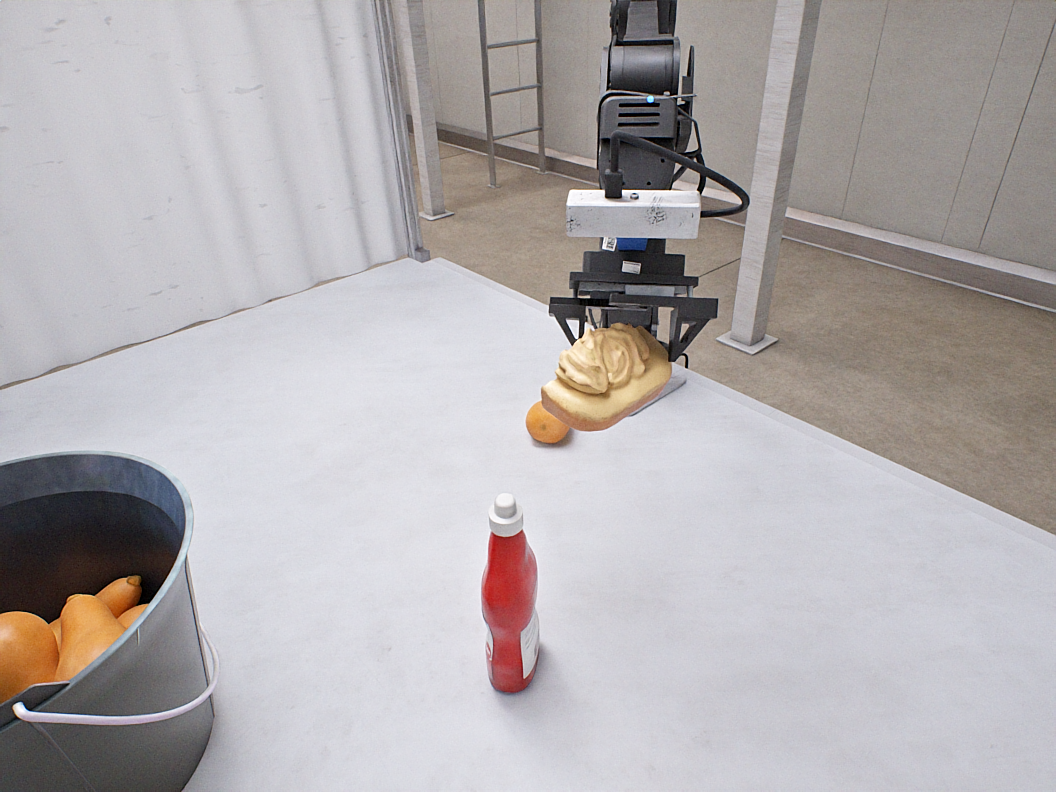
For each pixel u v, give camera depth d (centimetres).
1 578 65.6
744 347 275.5
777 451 98.1
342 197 150.3
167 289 134.6
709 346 279.7
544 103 491.0
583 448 100.5
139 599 68.4
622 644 72.1
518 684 66.7
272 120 134.7
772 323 294.2
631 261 56.0
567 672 69.5
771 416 105.8
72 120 113.7
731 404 108.5
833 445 99.2
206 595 80.0
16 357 122.0
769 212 245.8
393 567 82.4
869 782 59.3
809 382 254.1
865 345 275.3
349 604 78.0
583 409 55.4
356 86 143.4
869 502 88.5
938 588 76.5
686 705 66.0
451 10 530.8
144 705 52.1
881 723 63.7
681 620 74.3
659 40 57.1
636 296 55.8
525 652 65.2
